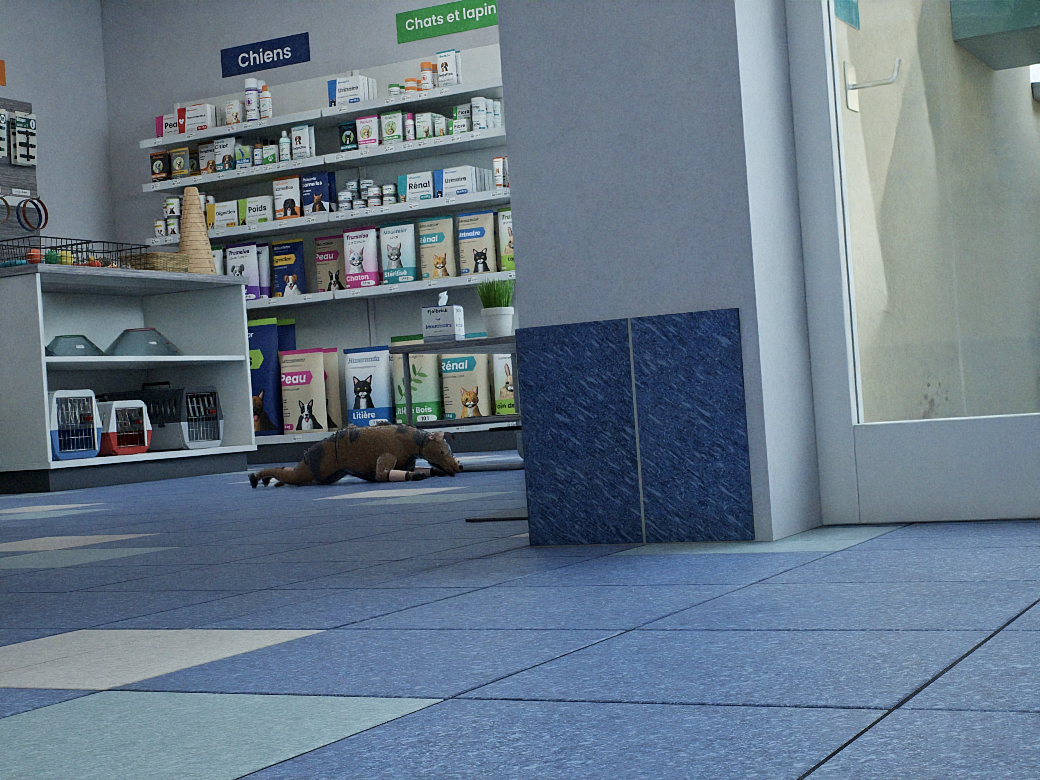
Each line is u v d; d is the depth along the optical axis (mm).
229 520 3476
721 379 2142
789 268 2257
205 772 931
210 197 8884
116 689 1262
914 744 877
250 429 7367
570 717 1020
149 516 3881
